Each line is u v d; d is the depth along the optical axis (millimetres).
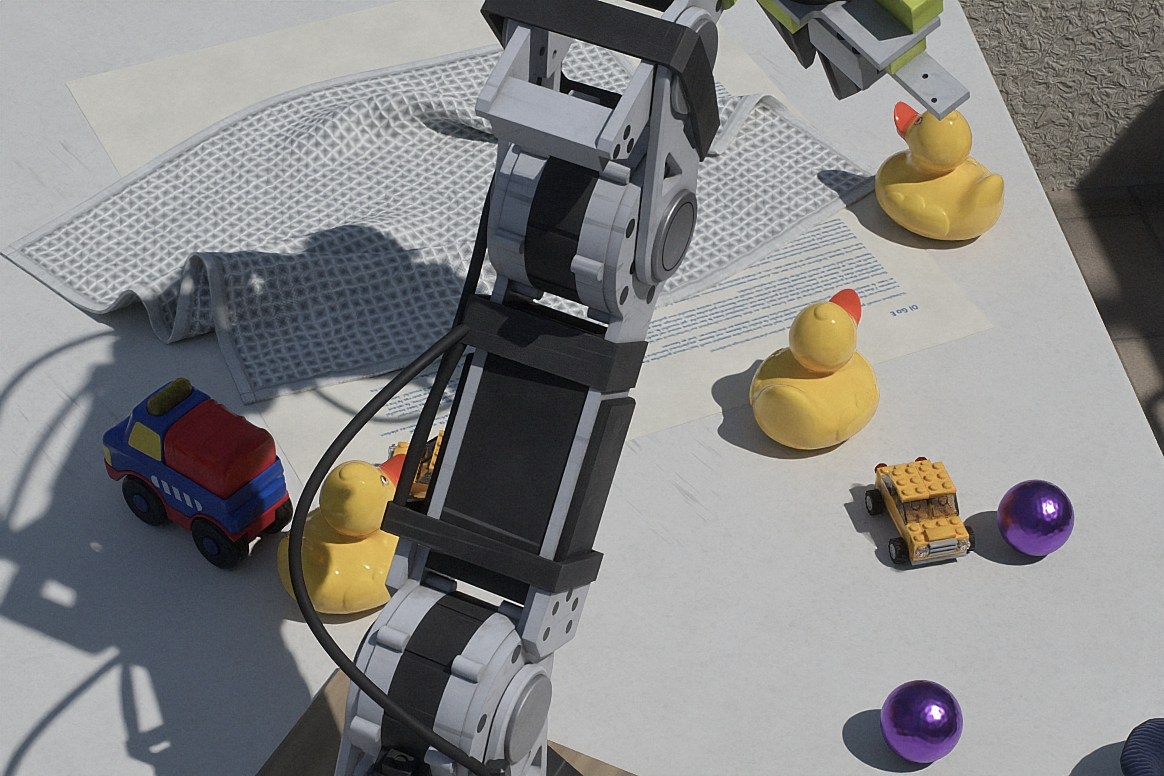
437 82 1904
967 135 1761
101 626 1521
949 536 1556
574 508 1252
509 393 1259
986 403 1676
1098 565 1576
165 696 1484
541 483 1255
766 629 1532
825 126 1882
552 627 1264
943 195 1769
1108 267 2964
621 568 1564
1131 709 1495
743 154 1852
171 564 1557
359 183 1817
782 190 1823
